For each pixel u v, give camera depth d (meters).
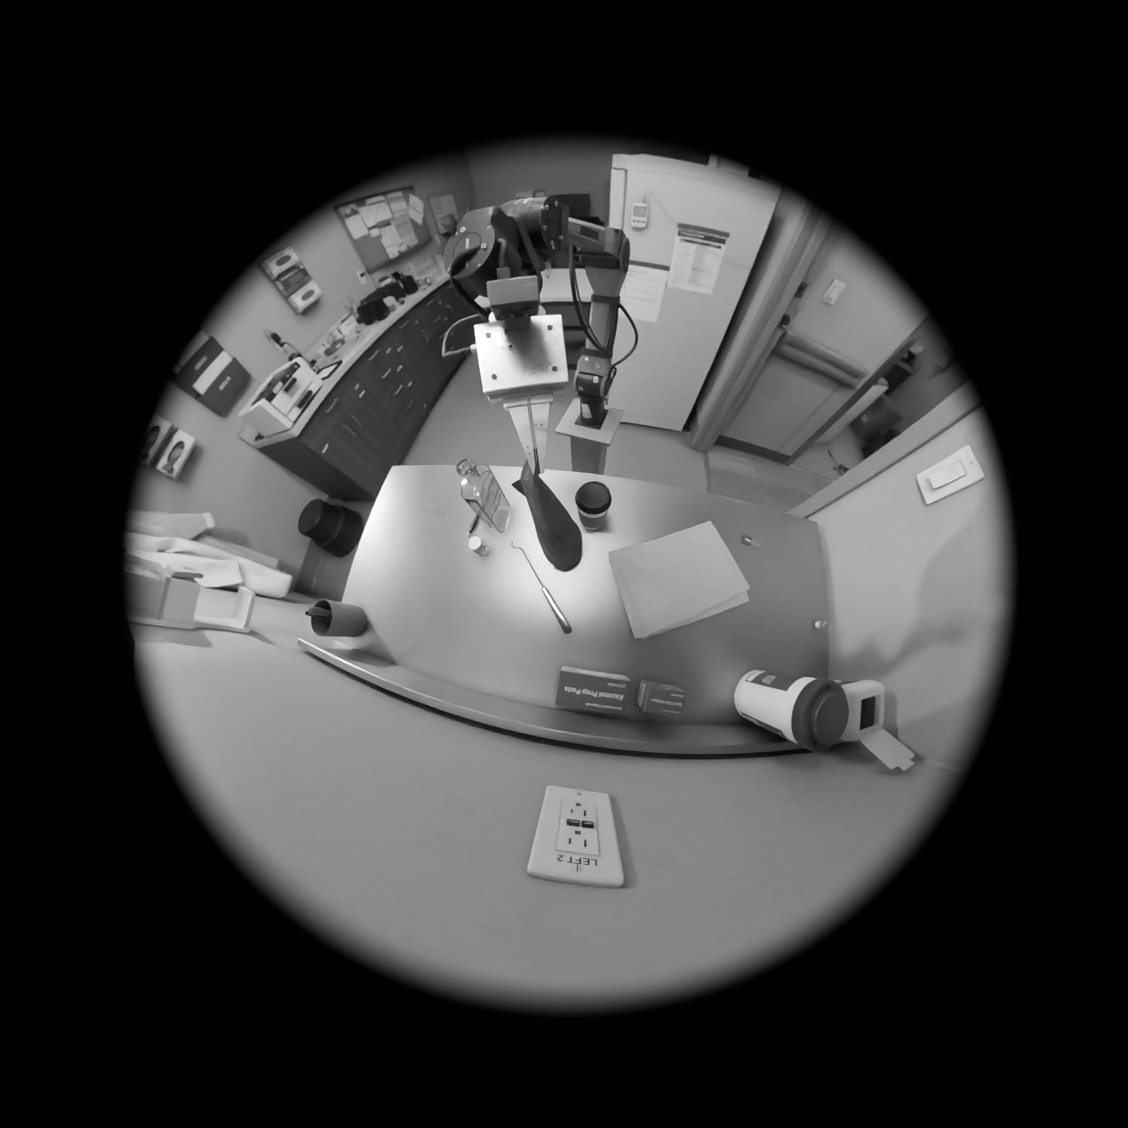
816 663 0.401
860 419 1.544
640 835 0.150
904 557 0.263
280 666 0.267
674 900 0.083
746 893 0.077
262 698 0.172
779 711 0.275
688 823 0.162
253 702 0.156
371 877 0.066
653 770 0.270
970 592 0.134
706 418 1.299
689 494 0.514
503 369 0.201
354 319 1.019
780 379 0.945
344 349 0.952
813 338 0.657
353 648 0.453
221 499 0.701
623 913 0.076
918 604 0.227
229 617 0.331
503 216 0.093
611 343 0.404
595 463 0.746
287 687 0.224
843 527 0.423
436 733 0.276
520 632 0.455
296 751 0.133
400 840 0.102
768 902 0.064
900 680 0.235
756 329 0.692
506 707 0.375
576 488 0.528
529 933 0.060
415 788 0.161
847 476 0.395
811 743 0.220
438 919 0.057
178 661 0.115
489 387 0.208
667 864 0.115
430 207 0.960
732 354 0.930
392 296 1.084
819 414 1.028
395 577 0.496
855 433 1.651
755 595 0.450
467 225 0.093
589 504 0.400
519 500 0.527
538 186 1.194
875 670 0.293
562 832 0.143
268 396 0.581
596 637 0.447
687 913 0.071
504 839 0.132
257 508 0.942
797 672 0.401
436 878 0.083
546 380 0.212
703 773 0.258
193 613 0.193
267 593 0.715
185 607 0.178
